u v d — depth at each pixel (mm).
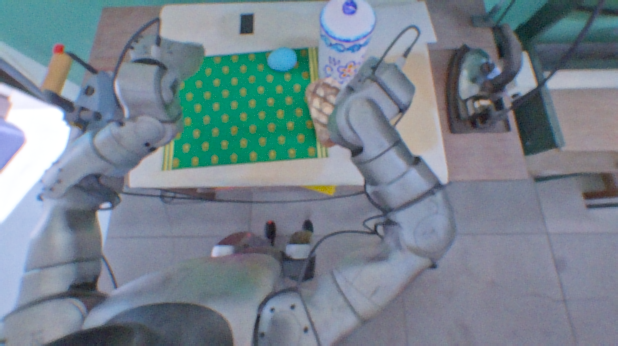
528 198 1349
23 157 1478
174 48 315
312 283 1258
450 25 688
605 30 863
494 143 593
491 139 596
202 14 680
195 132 584
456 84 610
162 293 244
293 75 621
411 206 208
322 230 1327
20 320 220
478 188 1369
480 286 1237
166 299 236
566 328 1181
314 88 511
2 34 854
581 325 1183
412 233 218
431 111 587
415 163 215
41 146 1494
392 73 213
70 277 251
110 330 171
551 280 1238
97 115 553
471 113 565
